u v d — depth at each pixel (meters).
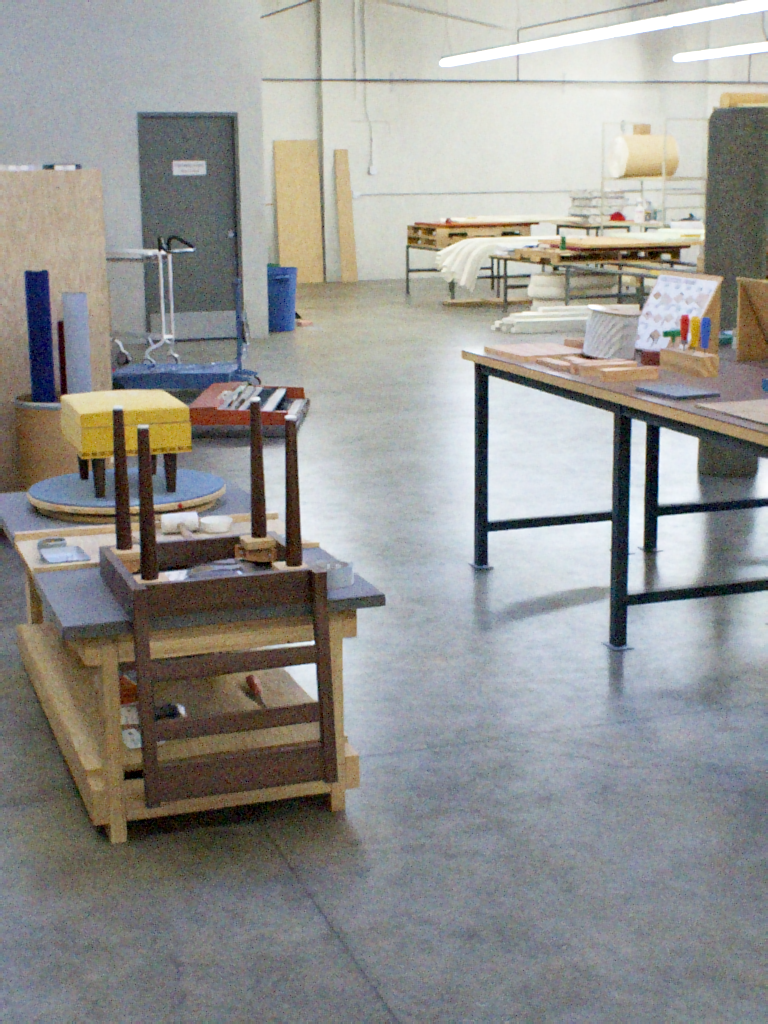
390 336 15.025
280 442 9.324
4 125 13.913
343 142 21.869
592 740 4.455
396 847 3.771
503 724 4.591
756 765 4.257
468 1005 3.059
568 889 3.543
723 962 3.212
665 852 3.727
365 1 21.704
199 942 3.320
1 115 13.889
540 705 4.748
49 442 6.658
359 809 3.997
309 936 3.341
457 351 13.757
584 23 22.804
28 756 4.384
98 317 7.038
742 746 4.396
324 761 3.795
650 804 4.007
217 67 14.416
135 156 14.334
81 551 4.288
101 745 3.828
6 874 3.651
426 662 5.171
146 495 3.648
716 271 7.956
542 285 16.367
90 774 3.850
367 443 9.257
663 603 5.829
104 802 3.781
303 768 3.782
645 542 6.631
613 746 4.408
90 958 3.258
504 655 5.235
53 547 4.349
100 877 3.630
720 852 3.724
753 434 4.321
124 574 3.749
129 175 14.349
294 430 3.738
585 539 6.834
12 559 6.601
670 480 8.079
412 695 4.851
